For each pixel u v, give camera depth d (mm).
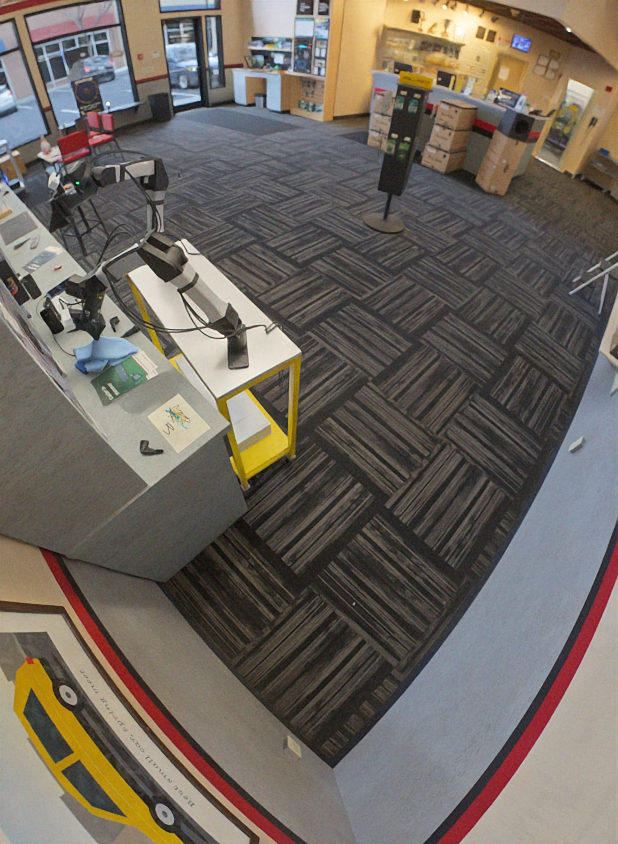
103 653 623
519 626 1016
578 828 294
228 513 1607
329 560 1705
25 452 520
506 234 3587
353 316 2566
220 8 4394
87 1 2946
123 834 249
